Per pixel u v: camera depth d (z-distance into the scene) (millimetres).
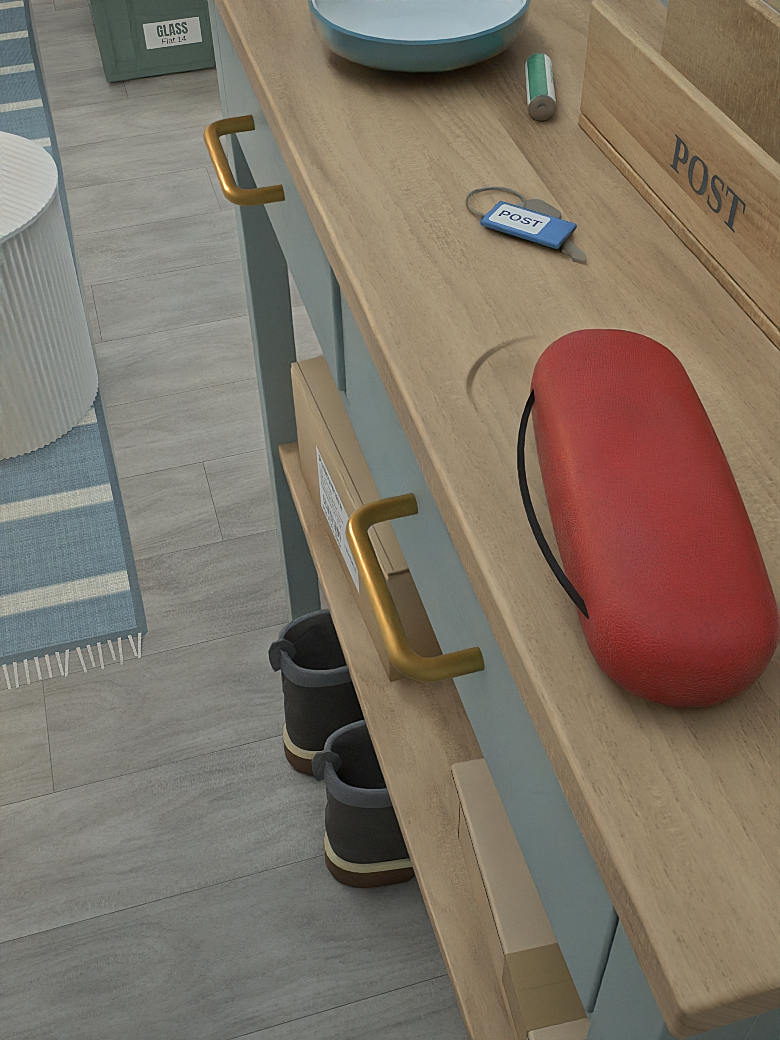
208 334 1790
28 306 1472
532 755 423
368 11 689
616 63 552
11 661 1371
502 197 563
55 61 2428
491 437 448
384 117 619
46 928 1148
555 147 595
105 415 1666
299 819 1224
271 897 1166
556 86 639
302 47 677
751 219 475
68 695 1337
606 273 519
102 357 1757
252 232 976
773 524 414
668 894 321
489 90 637
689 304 503
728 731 356
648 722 359
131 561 1474
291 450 1147
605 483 373
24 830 1222
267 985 1106
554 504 390
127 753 1283
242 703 1325
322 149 598
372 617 955
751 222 476
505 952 741
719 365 474
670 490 371
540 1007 715
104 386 1711
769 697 364
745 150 467
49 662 1368
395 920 1147
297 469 1128
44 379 1553
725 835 332
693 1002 301
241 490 1558
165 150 2171
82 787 1255
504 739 460
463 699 519
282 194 708
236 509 1534
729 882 323
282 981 1108
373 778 1151
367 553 503
